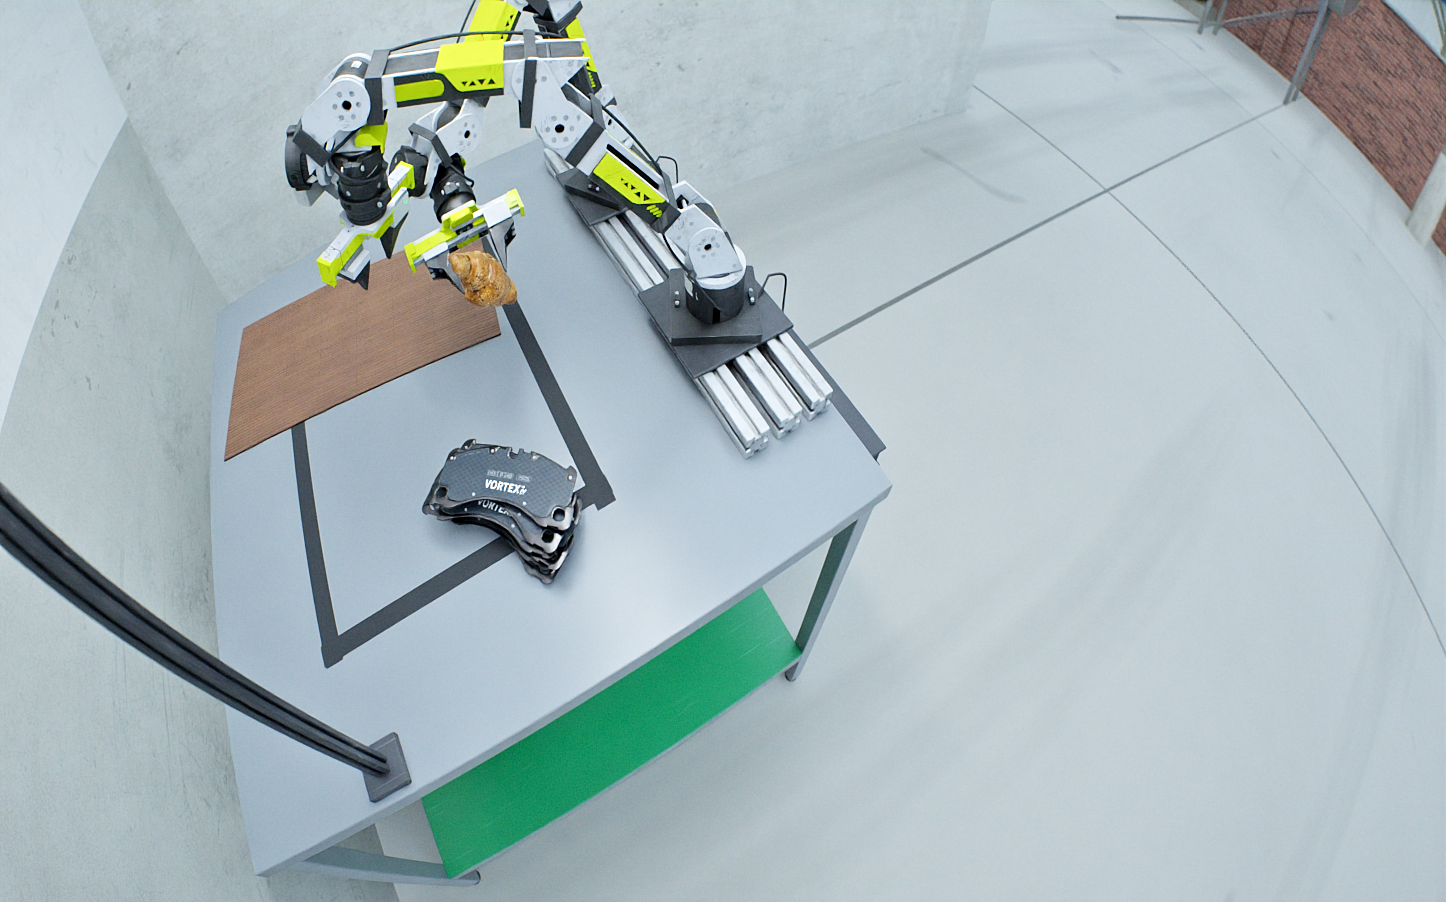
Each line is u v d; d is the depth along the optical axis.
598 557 0.770
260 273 1.615
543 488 0.742
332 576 0.759
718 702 1.275
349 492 0.827
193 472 1.090
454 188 0.769
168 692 0.739
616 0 1.710
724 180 2.526
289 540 0.788
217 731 0.843
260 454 0.869
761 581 0.764
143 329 0.993
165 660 0.311
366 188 0.596
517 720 0.668
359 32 1.337
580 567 0.764
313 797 0.609
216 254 1.469
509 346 0.958
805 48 2.228
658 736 1.241
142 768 0.596
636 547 0.776
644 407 0.887
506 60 0.544
